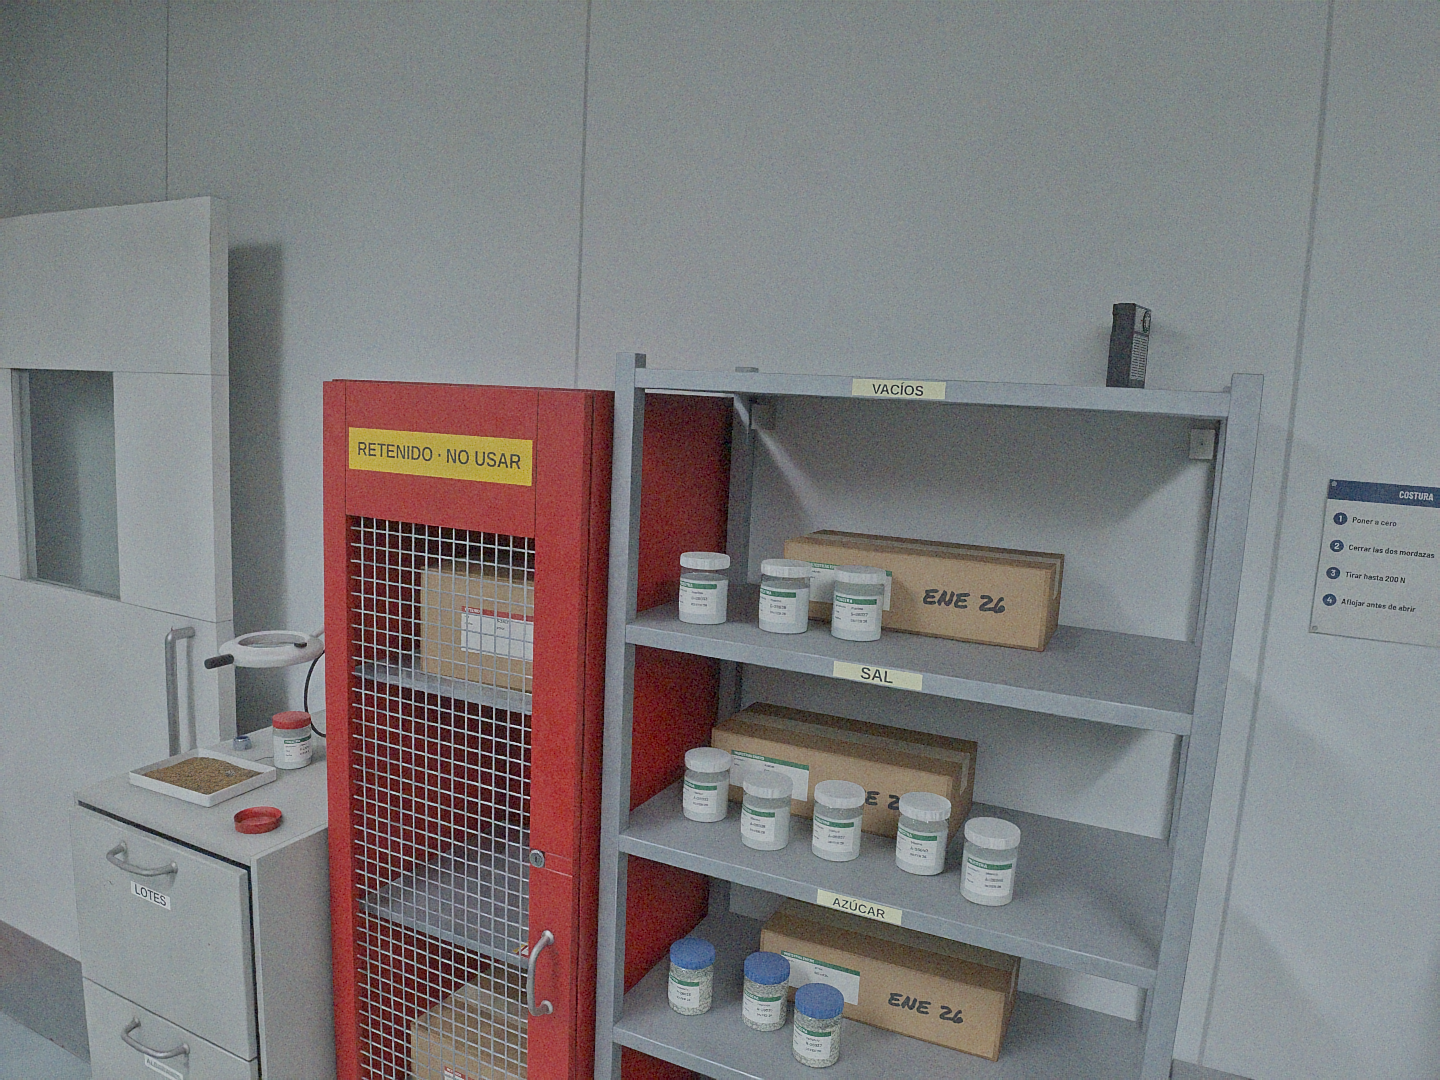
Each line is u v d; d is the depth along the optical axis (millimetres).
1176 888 1073
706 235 1667
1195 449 1352
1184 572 1404
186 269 1935
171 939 1544
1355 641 1318
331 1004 1624
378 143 1949
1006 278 1466
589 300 1778
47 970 2458
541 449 1311
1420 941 1317
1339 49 1249
